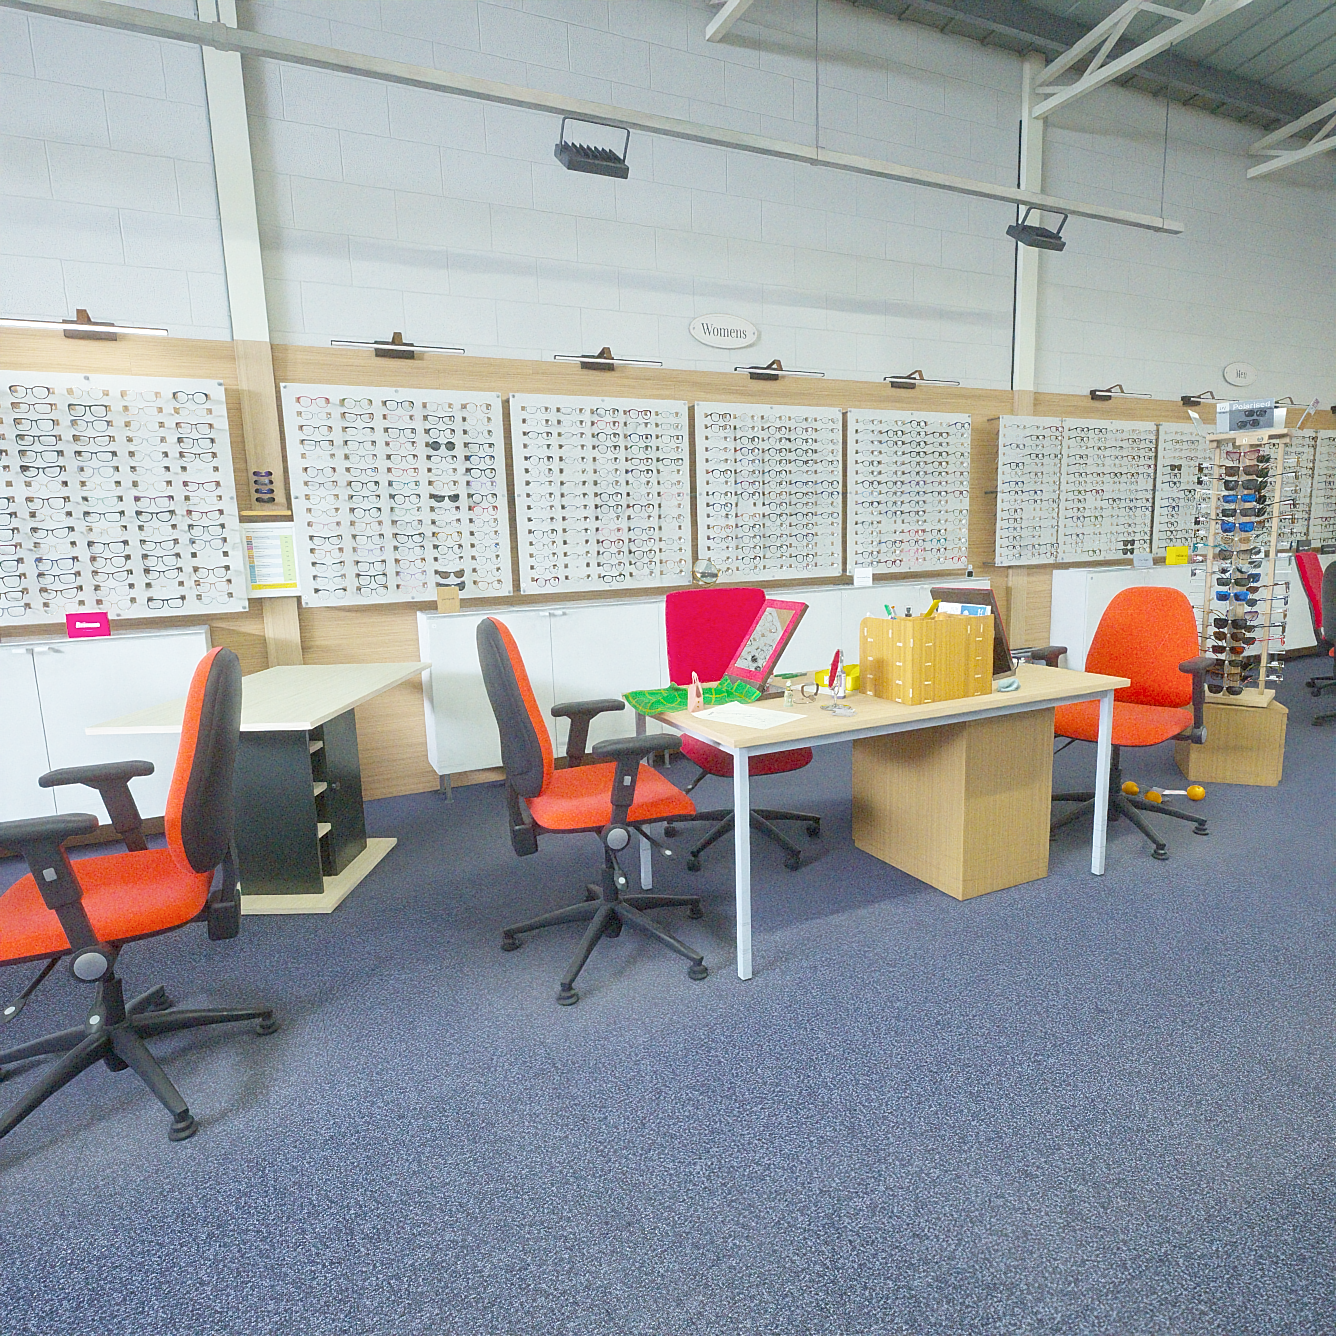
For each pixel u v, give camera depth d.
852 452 5.009
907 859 3.061
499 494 4.125
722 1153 1.715
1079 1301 1.365
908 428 5.167
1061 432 5.648
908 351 5.260
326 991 2.387
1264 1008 2.162
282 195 3.678
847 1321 1.343
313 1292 1.425
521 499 4.176
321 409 3.732
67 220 3.366
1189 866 3.060
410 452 3.919
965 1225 1.520
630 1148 1.737
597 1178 1.659
